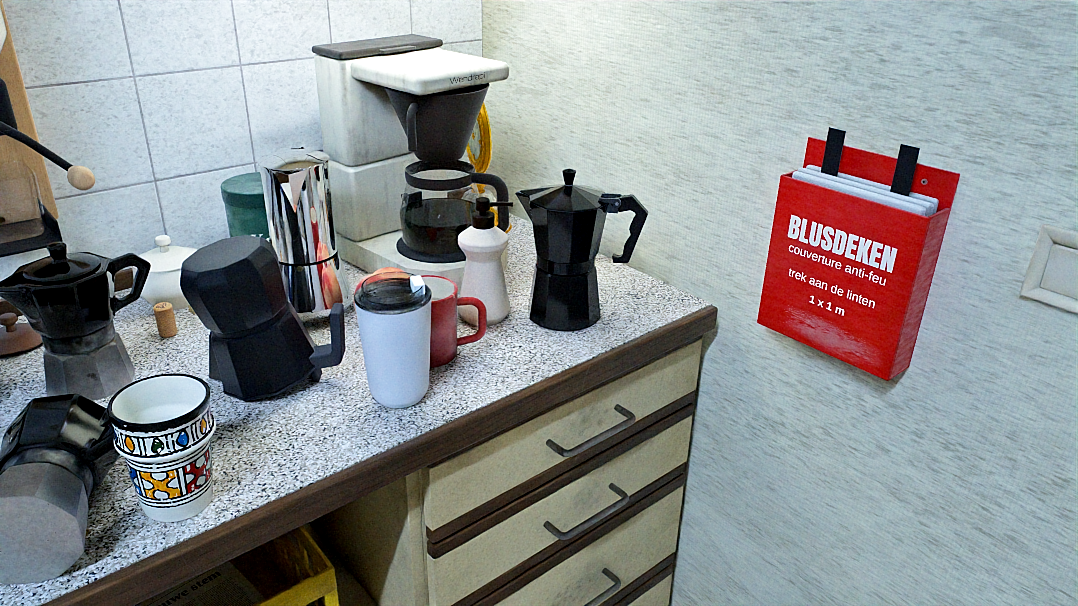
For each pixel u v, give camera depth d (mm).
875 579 1119
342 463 829
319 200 1033
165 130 1150
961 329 927
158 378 751
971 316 914
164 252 1110
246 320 877
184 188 1196
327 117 1185
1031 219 837
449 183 1150
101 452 732
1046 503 908
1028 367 881
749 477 1249
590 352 1045
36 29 1006
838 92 961
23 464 686
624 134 1249
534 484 1060
